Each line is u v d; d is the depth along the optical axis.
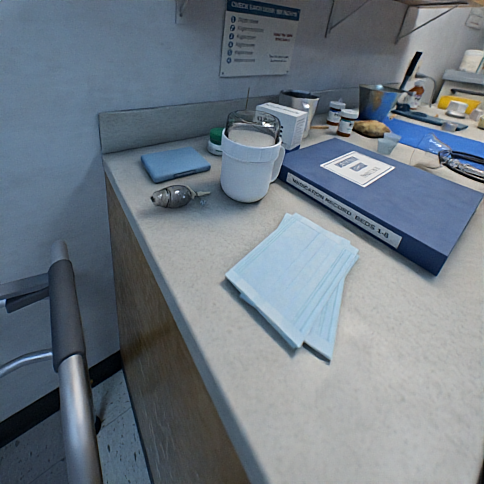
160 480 0.539
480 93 1.531
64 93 0.502
